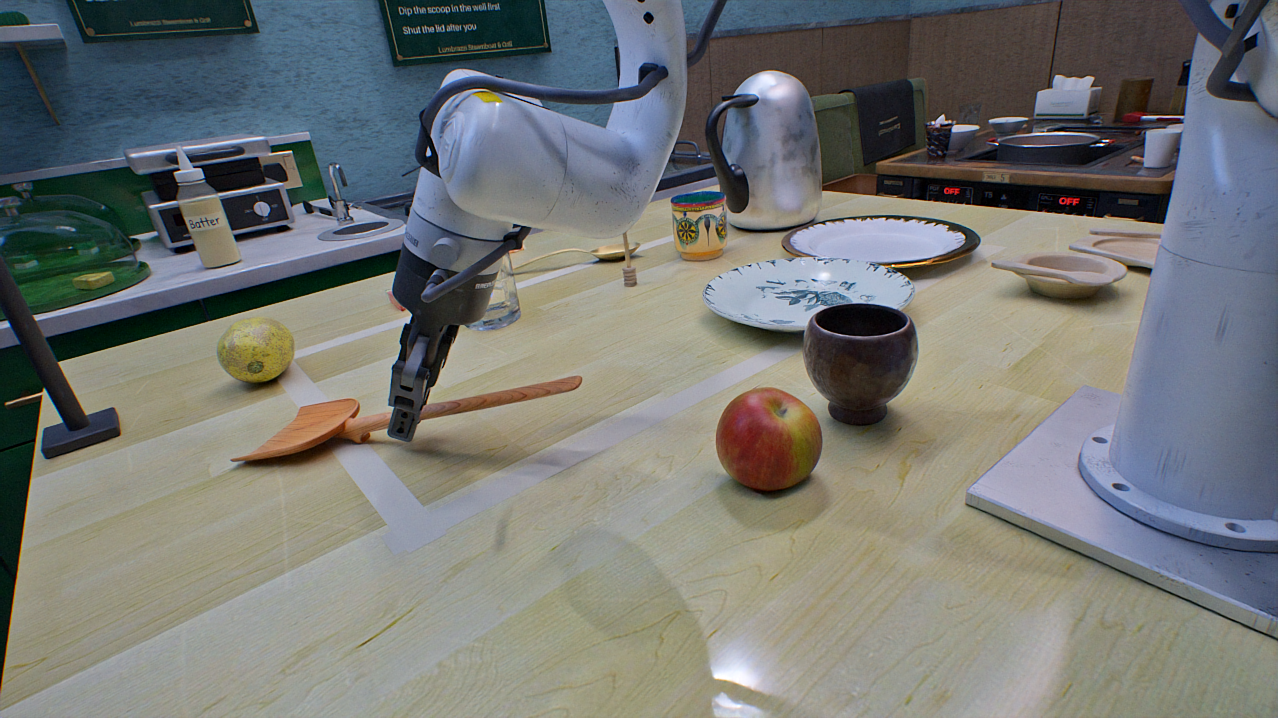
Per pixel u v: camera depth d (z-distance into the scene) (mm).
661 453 528
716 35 2402
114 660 385
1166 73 2445
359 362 766
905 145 3086
